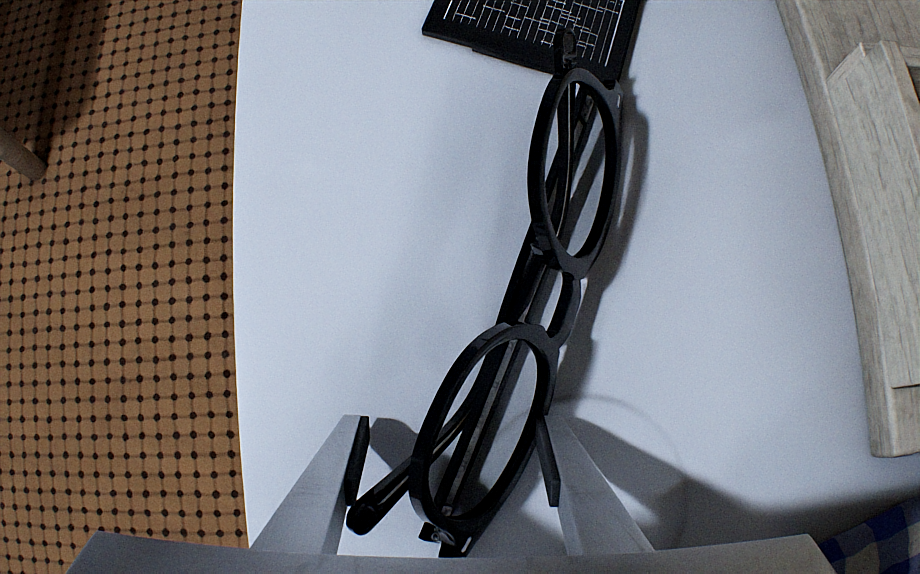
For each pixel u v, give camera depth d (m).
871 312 0.178
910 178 0.152
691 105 0.204
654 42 0.209
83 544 0.904
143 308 0.979
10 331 0.974
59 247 1.002
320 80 0.207
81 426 0.942
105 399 0.951
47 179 1.027
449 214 0.197
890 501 0.177
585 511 0.132
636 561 0.080
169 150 1.032
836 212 0.194
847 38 0.193
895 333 0.166
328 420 0.185
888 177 0.163
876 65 0.159
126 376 0.958
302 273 0.194
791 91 0.205
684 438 0.183
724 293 0.191
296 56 0.209
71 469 0.928
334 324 0.191
